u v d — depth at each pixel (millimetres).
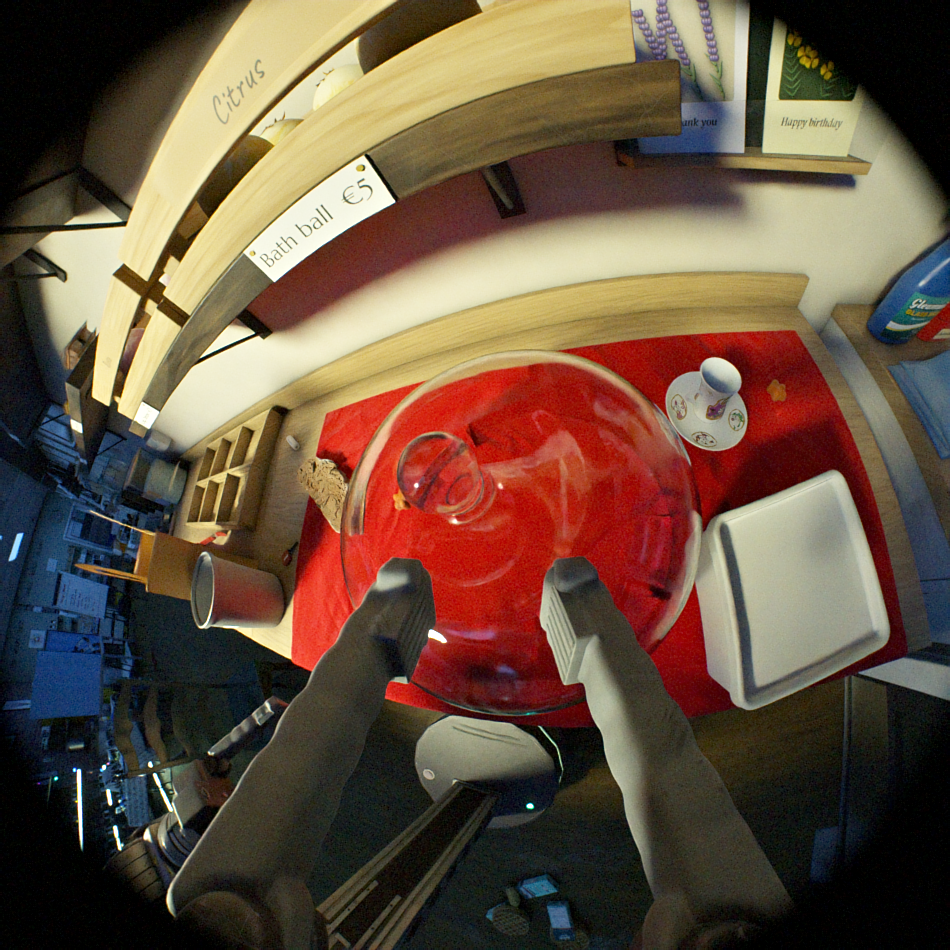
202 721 754
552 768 632
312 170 77
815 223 149
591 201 238
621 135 57
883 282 152
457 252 321
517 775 653
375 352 473
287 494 507
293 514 479
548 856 587
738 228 208
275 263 107
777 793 379
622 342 360
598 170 200
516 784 638
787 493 150
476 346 454
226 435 672
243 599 341
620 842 532
